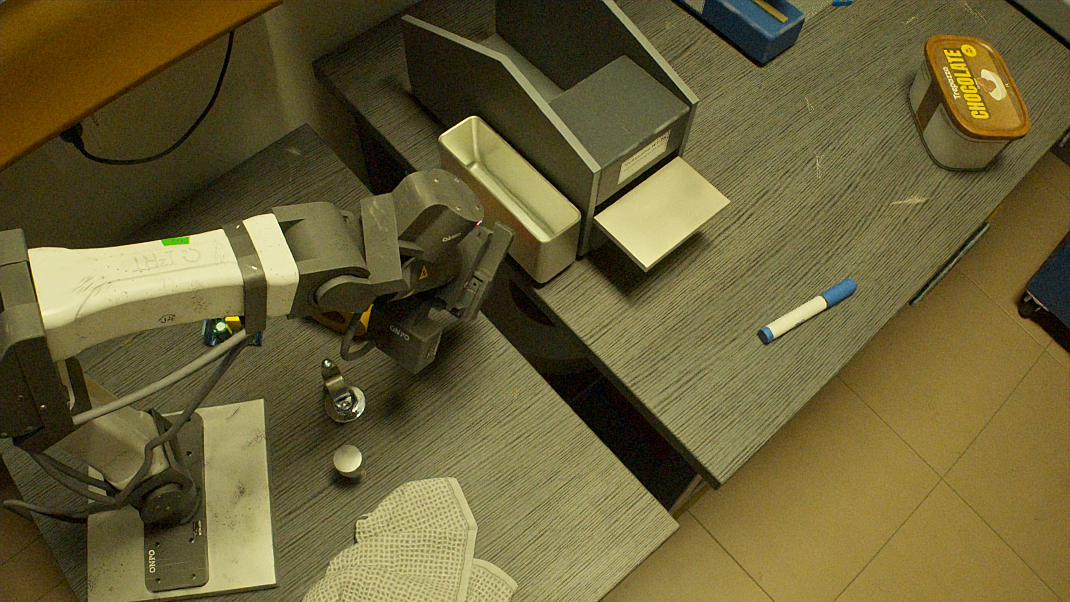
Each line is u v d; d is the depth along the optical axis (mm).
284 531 878
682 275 923
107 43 646
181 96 965
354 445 926
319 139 1128
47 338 494
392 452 924
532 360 1580
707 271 926
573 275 920
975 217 972
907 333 1902
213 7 697
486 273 774
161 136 987
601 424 1571
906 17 1138
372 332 797
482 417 945
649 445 1553
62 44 618
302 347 981
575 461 923
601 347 879
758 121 1031
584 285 914
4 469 1695
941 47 985
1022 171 1010
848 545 1666
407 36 925
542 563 870
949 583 1625
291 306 609
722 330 892
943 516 1694
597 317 896
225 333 953
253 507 872
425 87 975
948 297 1951
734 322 896
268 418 936
